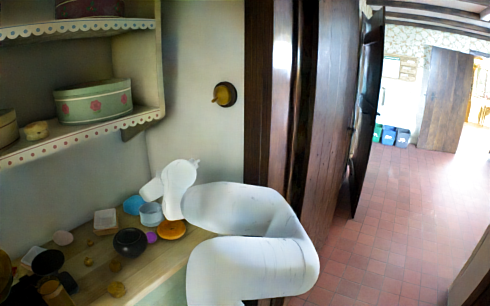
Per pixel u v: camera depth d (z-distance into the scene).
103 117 0.641
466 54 3.062
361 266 1.681
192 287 0.244
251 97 0.714
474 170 3.093
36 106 0.658
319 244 1.731
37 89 0.647
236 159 0.836
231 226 0.357
